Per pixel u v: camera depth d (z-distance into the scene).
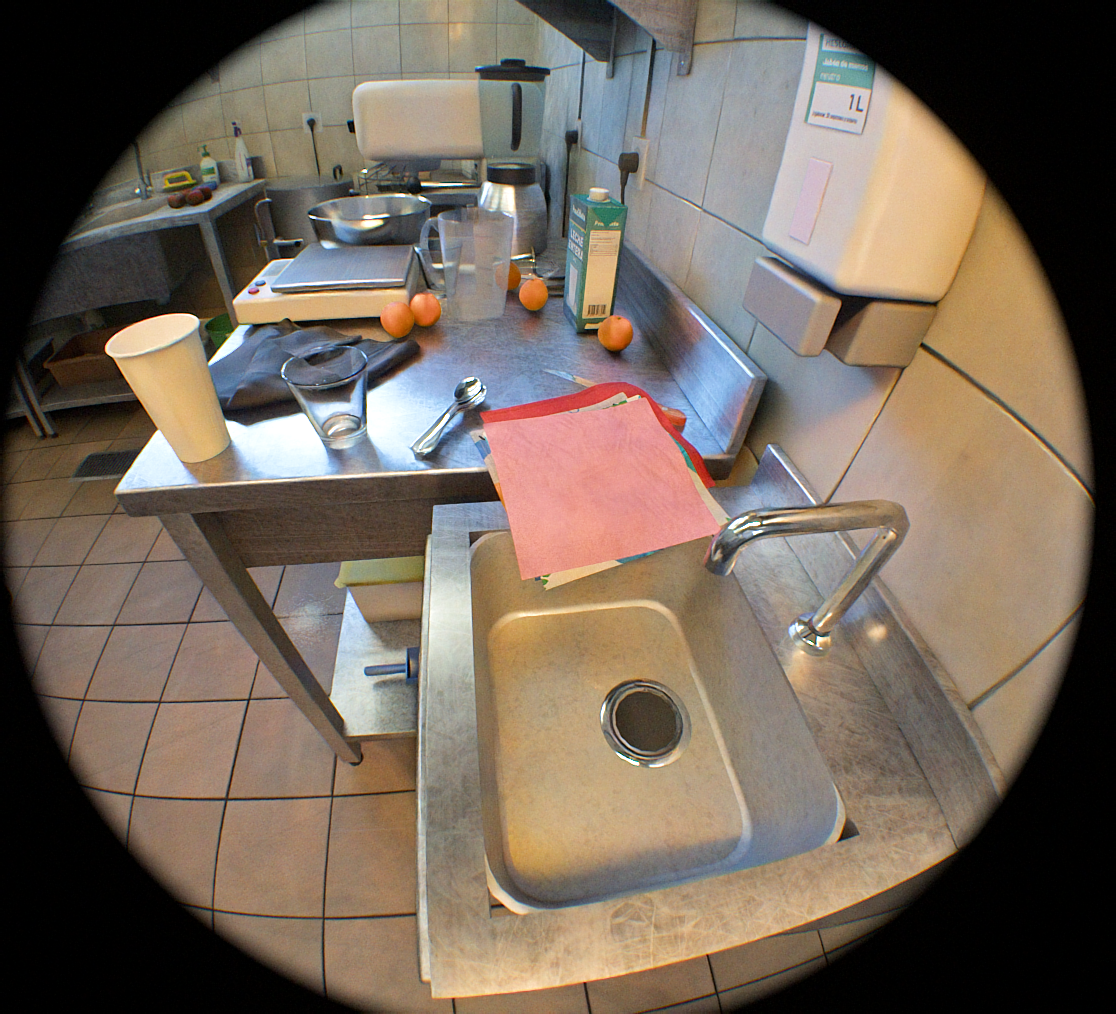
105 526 1.561
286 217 1.757
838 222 0.256
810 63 0.247
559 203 1.507
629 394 0.591
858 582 0.322
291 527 0.576
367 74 1.766
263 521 0.562
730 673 0.437
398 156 1.181
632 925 0.239
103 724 1.057
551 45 1.422
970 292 0.263
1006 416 0.250
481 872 0.256
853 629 0.375
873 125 0.214
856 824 0.277
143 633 1.270
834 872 0.256
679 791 0.411
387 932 0.828
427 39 1.708
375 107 1.081
